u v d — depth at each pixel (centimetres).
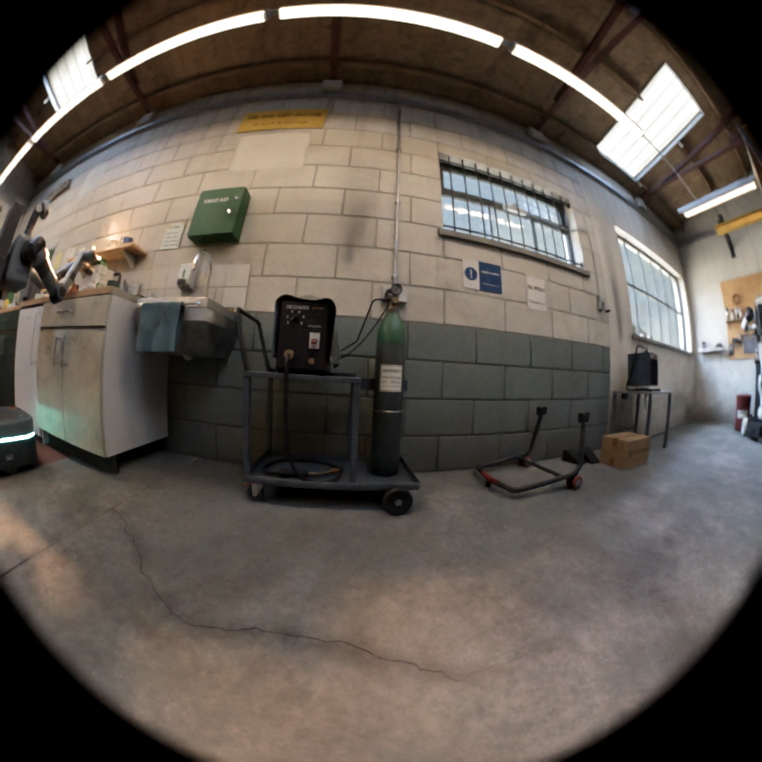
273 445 143.6
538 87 132.8
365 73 151.4
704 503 44.6
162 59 71.0
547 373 169.7
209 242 140.6
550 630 30.4
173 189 138.6
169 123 136.8
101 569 27.9
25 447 38.3
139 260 134.1
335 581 56.6
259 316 145.7
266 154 149.3
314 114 155.2
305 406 147.2
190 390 137.7
